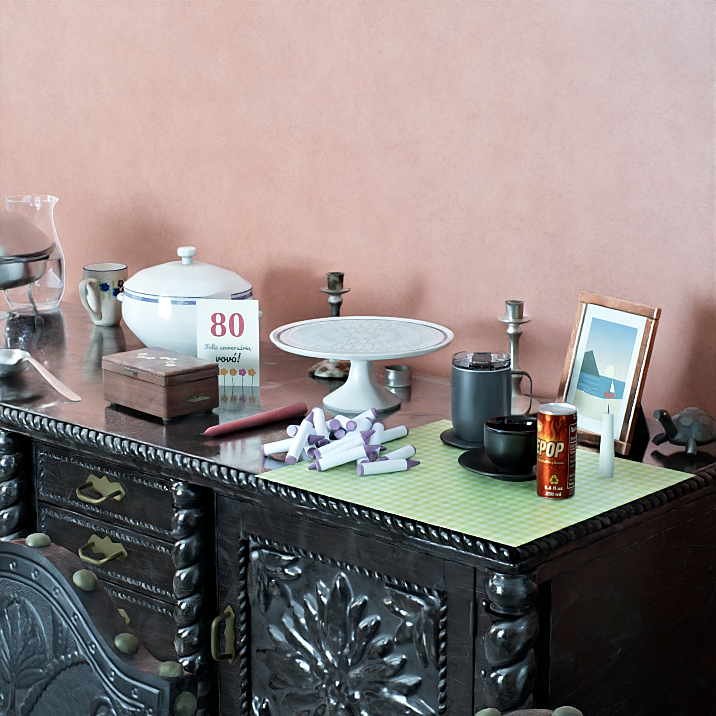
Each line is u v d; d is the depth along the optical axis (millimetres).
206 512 2736
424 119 3144
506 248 3069
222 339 3041
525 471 2510
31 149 3909
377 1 3172
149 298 3168
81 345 3370
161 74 3585
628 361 2647
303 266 3405
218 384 2879
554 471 2405
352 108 3254
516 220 3044
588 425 2698
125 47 3645
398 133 3190
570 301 2996
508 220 3056
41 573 1713
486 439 2507
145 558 2855
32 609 1721
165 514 2803
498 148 3045
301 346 2837
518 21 2973
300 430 2603
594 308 2721
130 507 2859
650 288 2884
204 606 2744
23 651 1733
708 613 2656
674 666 2605
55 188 3875
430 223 3174
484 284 3114
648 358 2615
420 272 3209
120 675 1644
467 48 3054
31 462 3019
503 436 2480
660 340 2888
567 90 2929
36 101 3870
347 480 2508
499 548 2257
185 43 3523
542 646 2368
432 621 2452
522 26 2969
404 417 2848
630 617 2495
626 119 2862
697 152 2784
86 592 1690
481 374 2630
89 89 3743
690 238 2818
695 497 2570
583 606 2403
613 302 2681
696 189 2796
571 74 2919
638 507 2431
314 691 2636
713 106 2751
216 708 2797
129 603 2902
